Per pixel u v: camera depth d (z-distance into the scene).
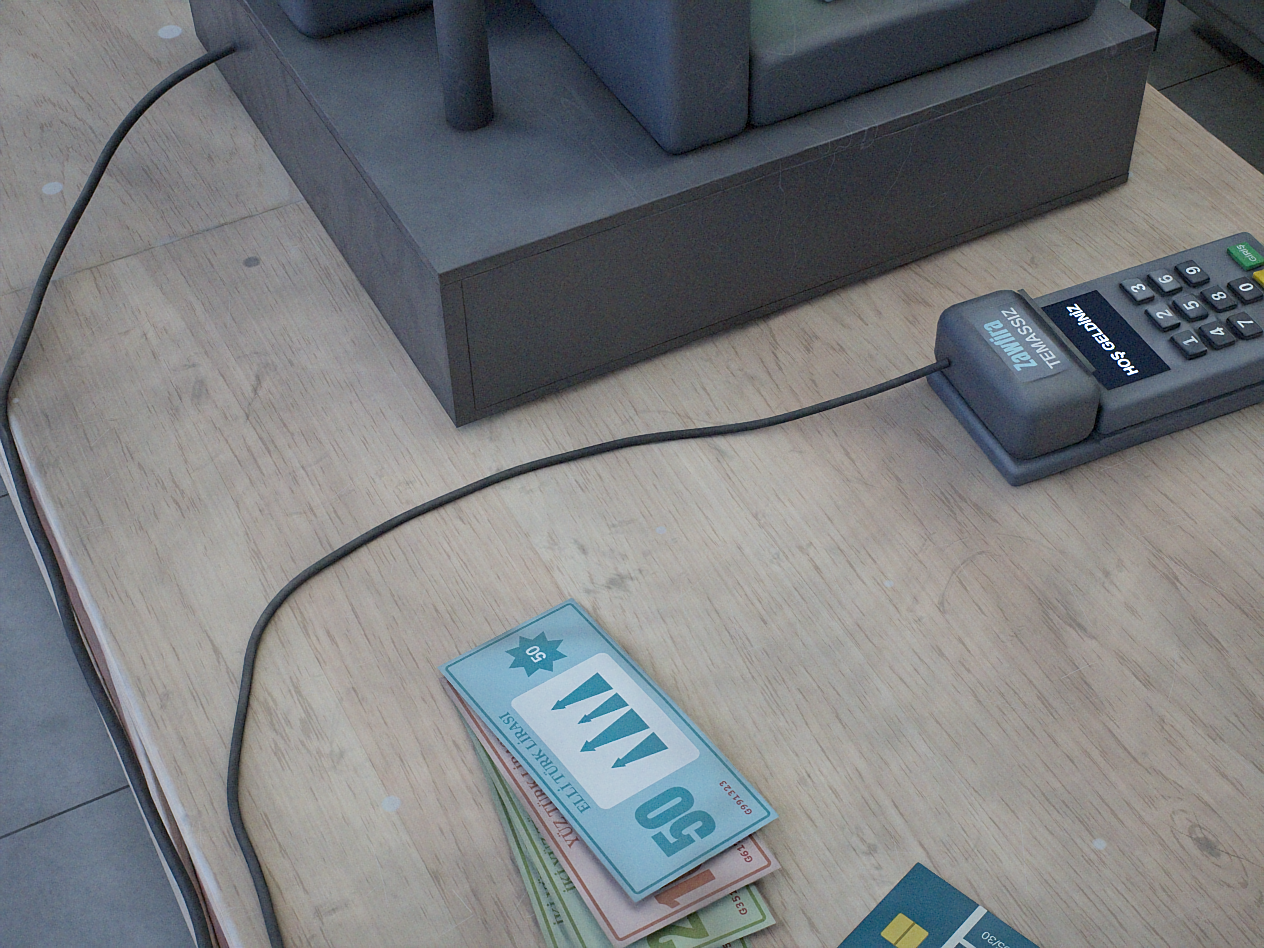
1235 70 2.716
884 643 0.830
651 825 0.755
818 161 0.919
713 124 0.900
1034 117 0.971
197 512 0.892
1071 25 0.976
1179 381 0.890
